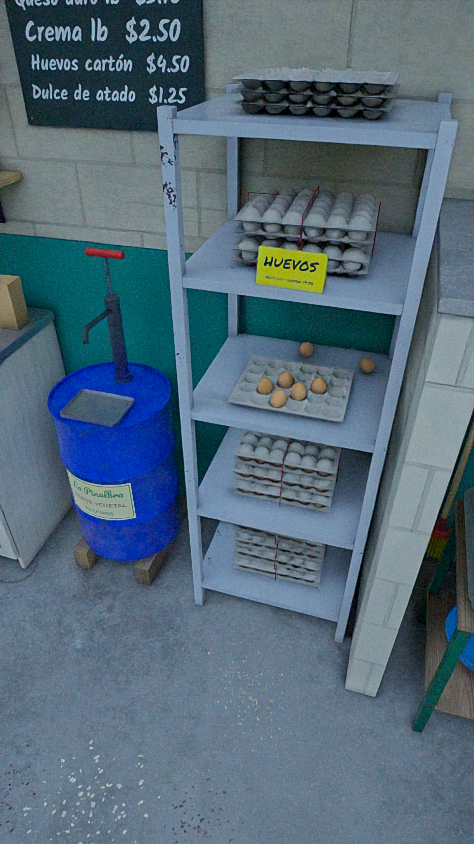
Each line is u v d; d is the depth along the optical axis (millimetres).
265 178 1496
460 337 944
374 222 1175
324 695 1734
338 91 1032
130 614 1969
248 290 1189
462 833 1431
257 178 1503
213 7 1292
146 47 1373
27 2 1388
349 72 1129
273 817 1465
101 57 1417
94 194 1673
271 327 1769
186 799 1500
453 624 1672
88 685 1759
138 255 1755
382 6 1197
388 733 1640
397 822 1454
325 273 1156
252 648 1864
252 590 1889
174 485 2002
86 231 1758
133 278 1812
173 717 1679
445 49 1210
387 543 1296
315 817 1465
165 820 1459
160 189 1602
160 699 1724
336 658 1835
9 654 1842
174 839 1424
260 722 1668
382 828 1443
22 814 1466
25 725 1656
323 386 1473
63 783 1529
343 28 1243
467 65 1216
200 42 1331
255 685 1761
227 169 1473
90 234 1760
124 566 2140
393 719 1673
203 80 1382
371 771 1556
